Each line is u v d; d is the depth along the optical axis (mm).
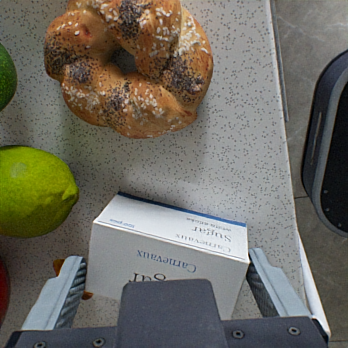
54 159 211
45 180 198
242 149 217
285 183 220
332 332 1318
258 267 198
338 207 894
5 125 237
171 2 174
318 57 1013
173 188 233
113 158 233
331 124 830
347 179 867
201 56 187
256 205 228
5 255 274
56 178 203
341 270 1227
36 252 269
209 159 223
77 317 284
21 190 191
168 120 192
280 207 226
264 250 238
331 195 886
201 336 98
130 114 193
